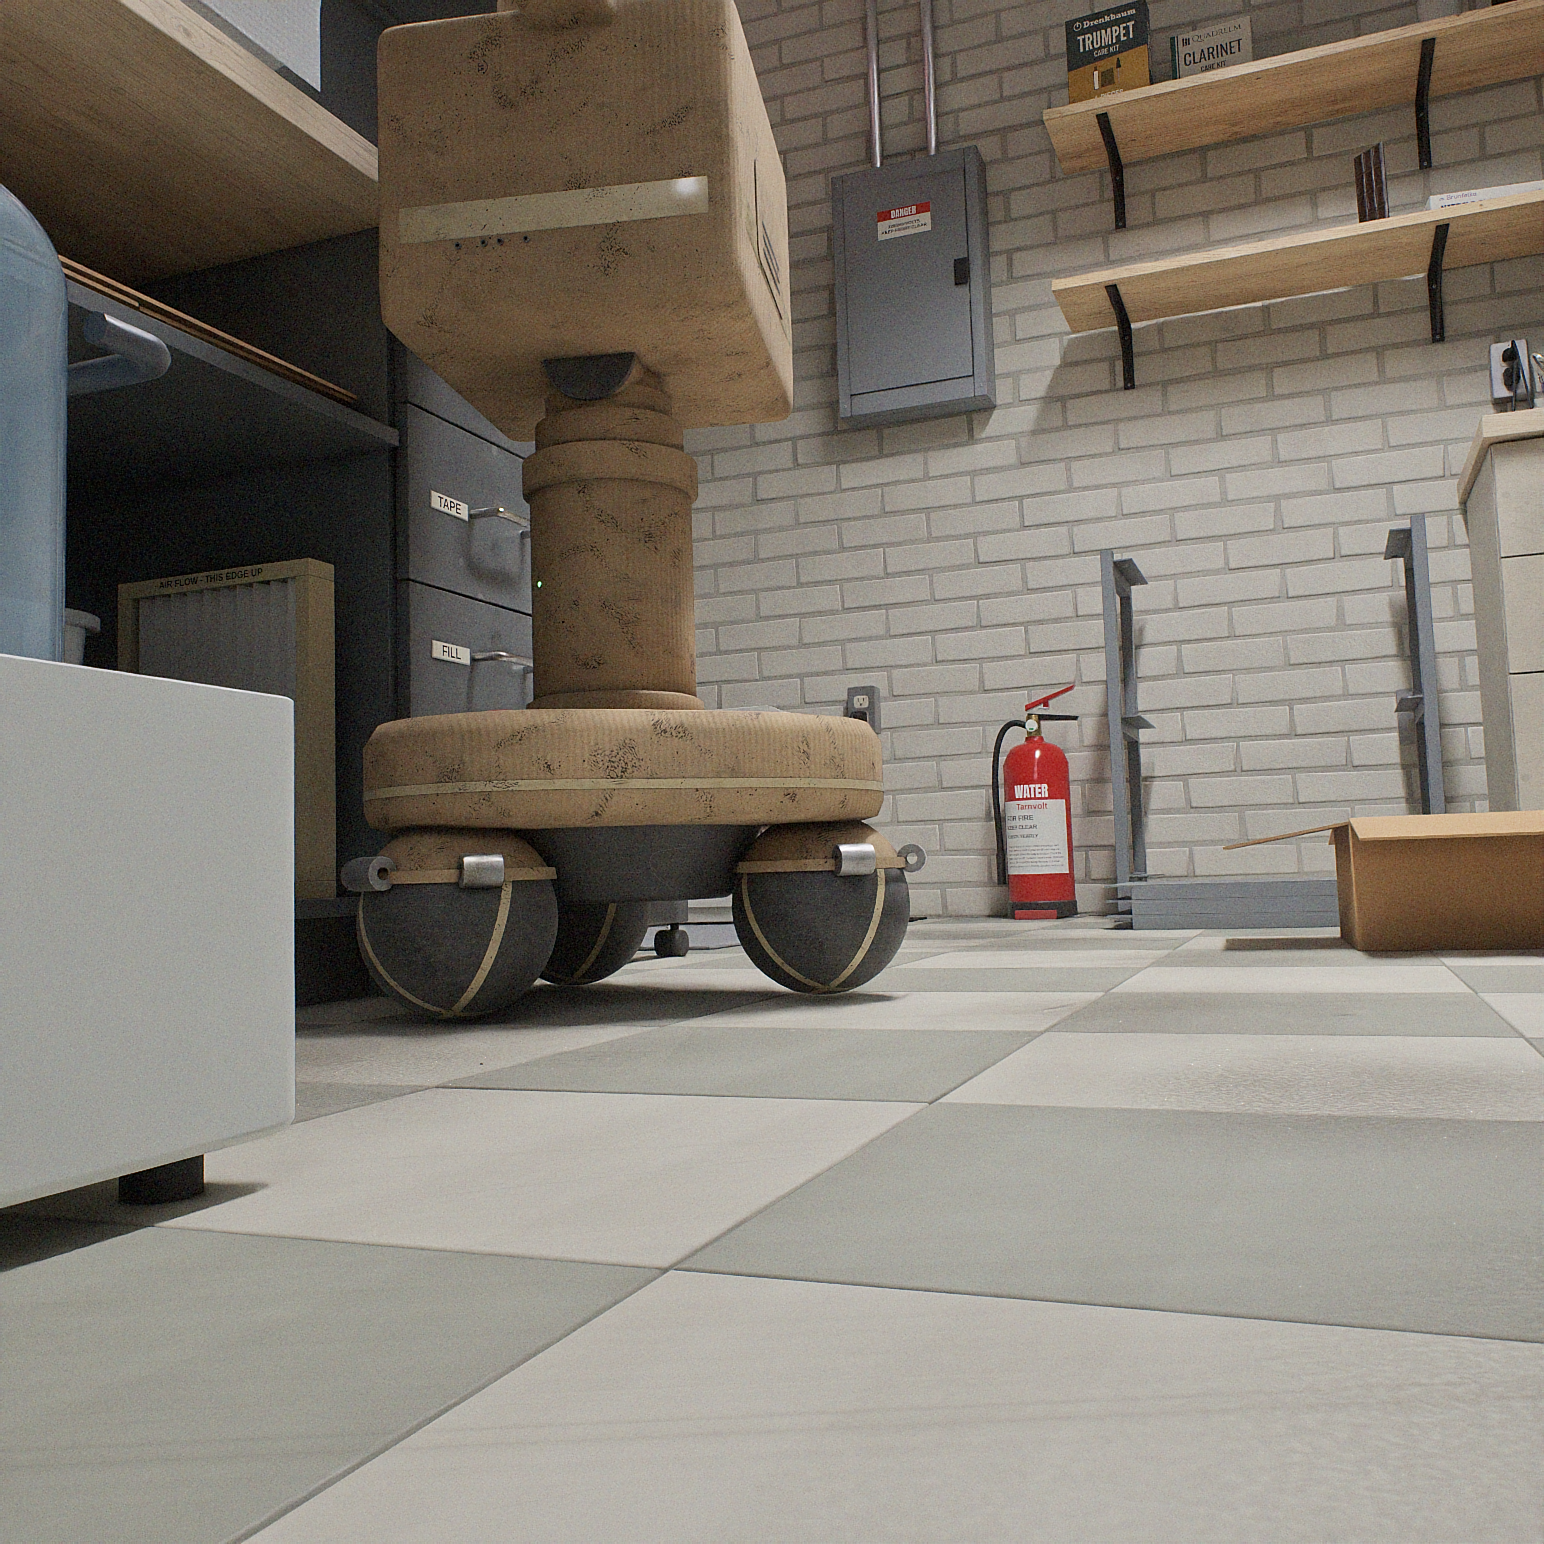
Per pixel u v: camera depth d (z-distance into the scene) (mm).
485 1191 539
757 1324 369
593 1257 439
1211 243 3111
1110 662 2780
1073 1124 636
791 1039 994
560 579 1299
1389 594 2926
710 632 3511
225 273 1634
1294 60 2789
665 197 1197
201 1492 277
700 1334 363
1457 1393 307
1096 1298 382
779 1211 491
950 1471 276
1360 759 2924
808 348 3462
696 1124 670
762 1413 308
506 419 1489
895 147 3406
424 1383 334
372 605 1523
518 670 1717
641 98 1208
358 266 1561
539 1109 730
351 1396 327
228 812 541
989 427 3273
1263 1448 282
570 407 1326
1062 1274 405
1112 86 2955
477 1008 1145
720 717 1182
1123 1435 290
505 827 1164
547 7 1206
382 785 1161
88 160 1396
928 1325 364
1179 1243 434
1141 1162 552
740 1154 594
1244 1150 568
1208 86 2866
